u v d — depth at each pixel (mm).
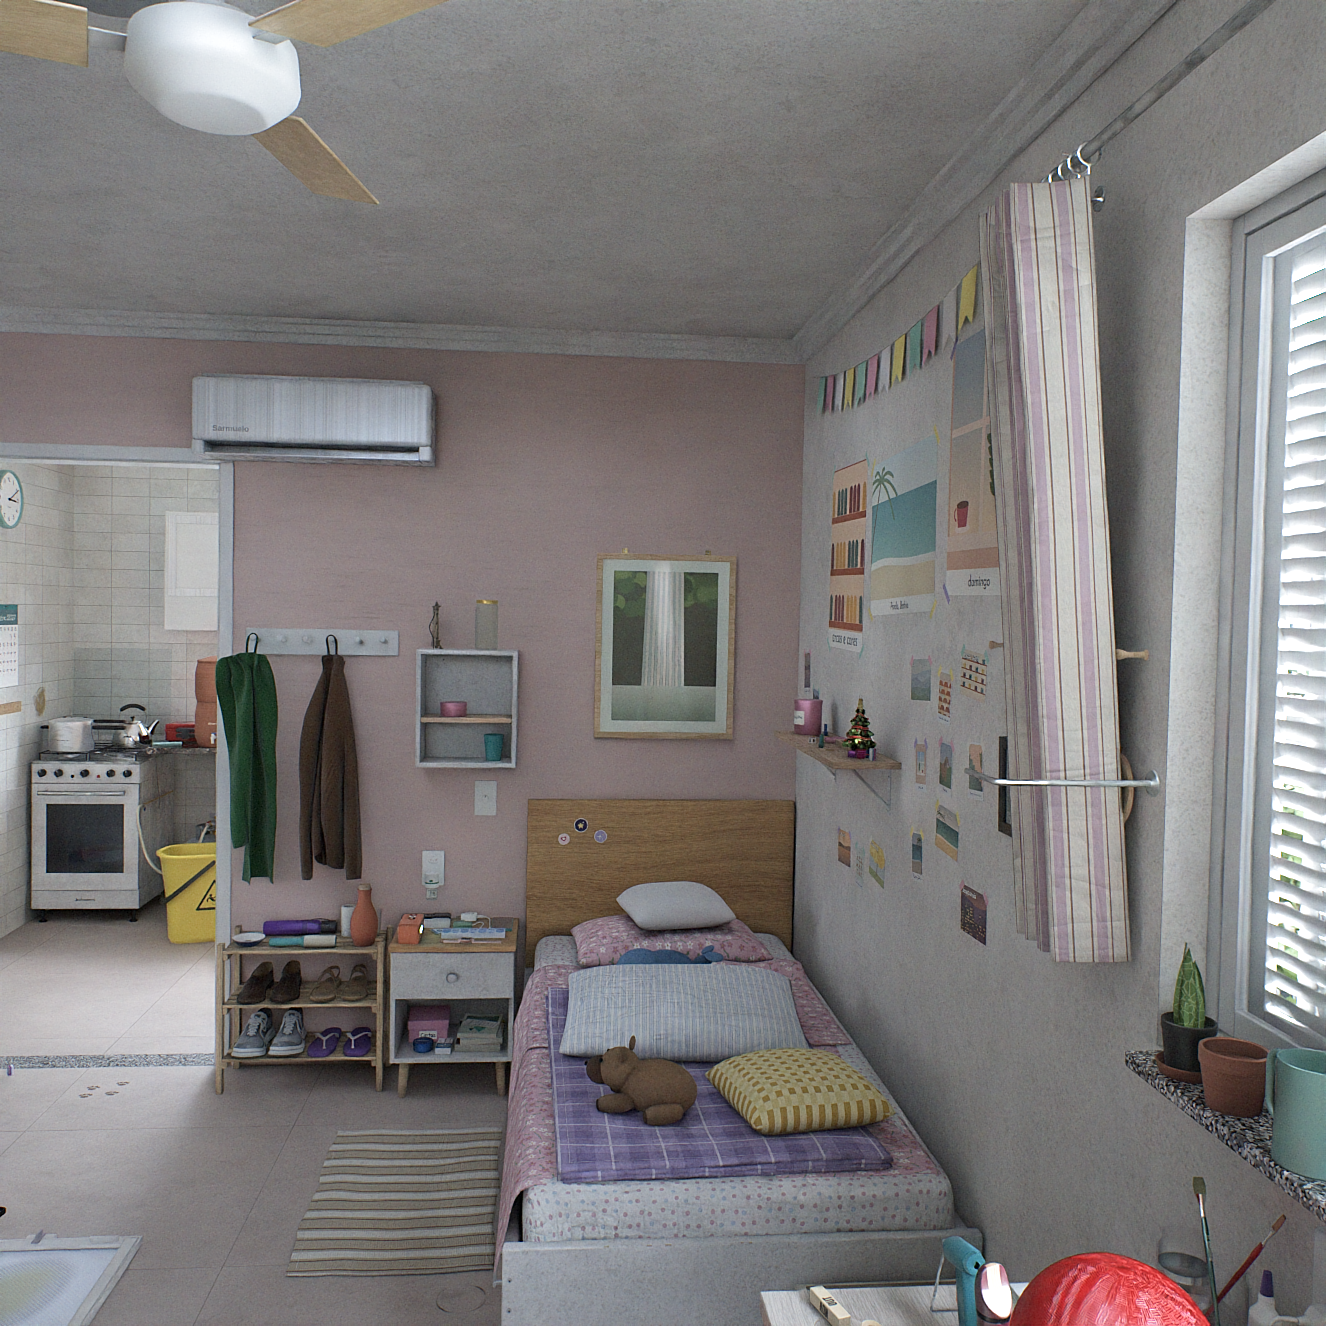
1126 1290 1186
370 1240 3025
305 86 2239
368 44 2067
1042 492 1777
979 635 2489
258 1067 4154
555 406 4194
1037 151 2228
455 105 2310
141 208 2950
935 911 2741
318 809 4013
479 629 4197
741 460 4264
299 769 3993
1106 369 1934
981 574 2479
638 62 2114
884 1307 1510
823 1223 2392
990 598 2430
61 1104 3816
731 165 2590
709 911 3858
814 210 2867
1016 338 1816
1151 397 1786
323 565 4137
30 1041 4356
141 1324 2660
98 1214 3135
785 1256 2349
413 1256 2951
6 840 5721
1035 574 1791
